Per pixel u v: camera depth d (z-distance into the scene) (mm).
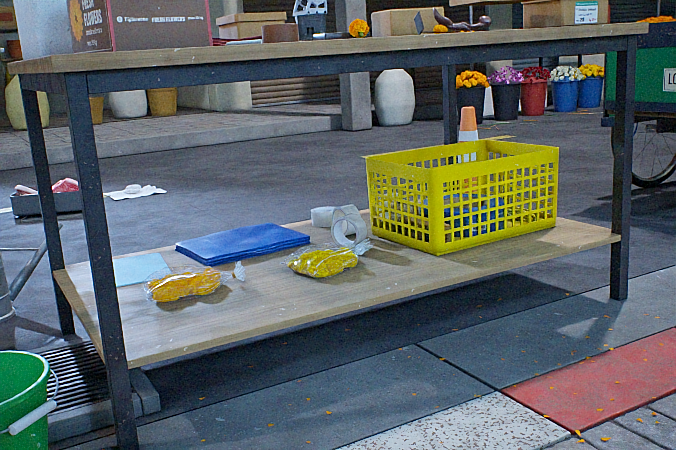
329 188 4010
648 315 1931
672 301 2020
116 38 1284
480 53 1649
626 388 1542
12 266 2826
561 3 1832
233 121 7163
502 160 1962
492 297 2142
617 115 1946
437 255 1914
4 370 1349
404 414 1493
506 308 2047
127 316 1608
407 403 1538
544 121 6558
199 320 1555
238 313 1582
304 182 4251
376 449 1369
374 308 2114
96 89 1251
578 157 4504
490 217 2030
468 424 1437
